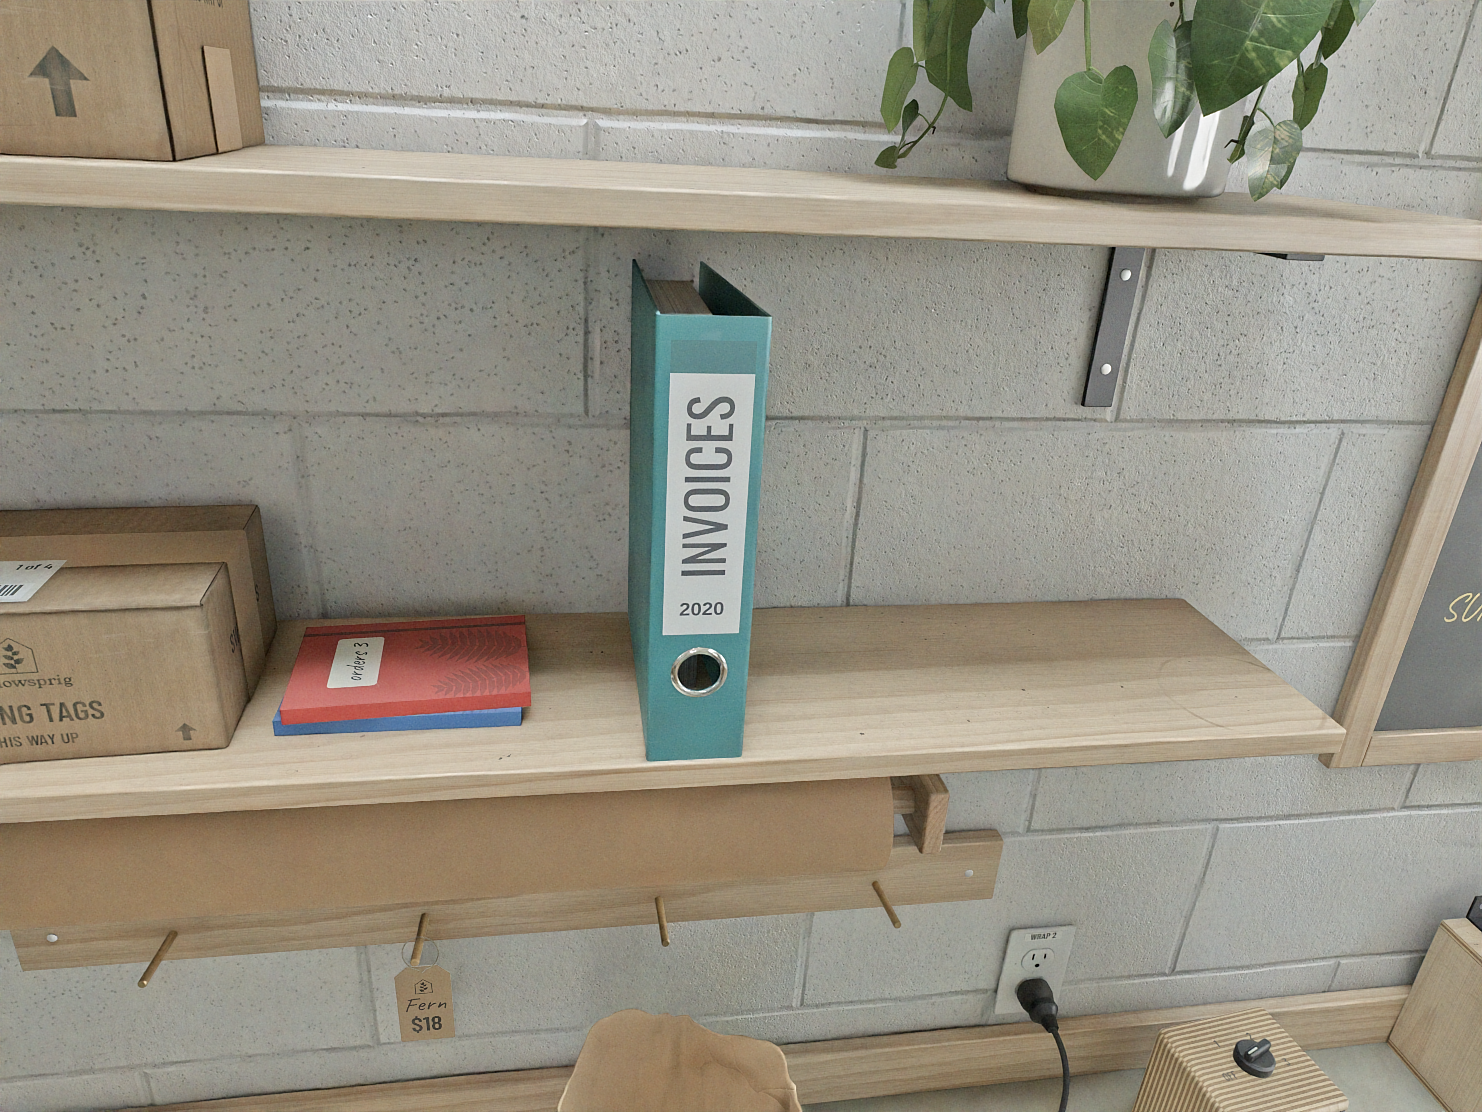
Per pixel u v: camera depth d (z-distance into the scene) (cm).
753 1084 80.6
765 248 69.4
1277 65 45.0
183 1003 88.3
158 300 64.8
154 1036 89.3
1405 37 70.3
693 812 71.8
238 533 64.1
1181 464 81.6
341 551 73.6
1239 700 71.5
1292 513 85.3
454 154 62.6
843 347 73.2
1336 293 77.5
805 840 73.1
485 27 61.3
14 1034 86.9
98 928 81.3
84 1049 88.7
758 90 65.2
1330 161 73.1
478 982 92.6
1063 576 84.3
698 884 89.2
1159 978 107.2
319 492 71.5
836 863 74.7
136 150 44.8
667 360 51.1
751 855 72.8
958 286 72.6
